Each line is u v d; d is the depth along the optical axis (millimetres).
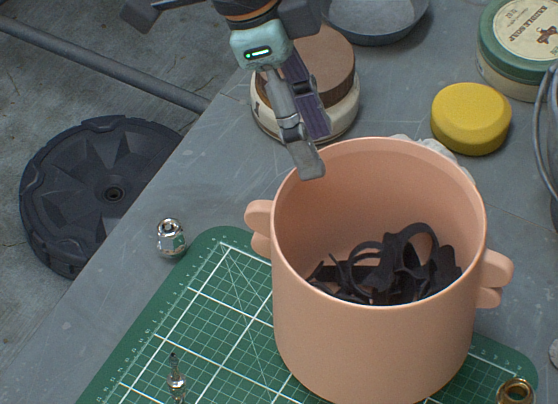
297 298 1076
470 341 1170
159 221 1287
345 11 1428
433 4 1434
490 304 1117
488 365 1192
